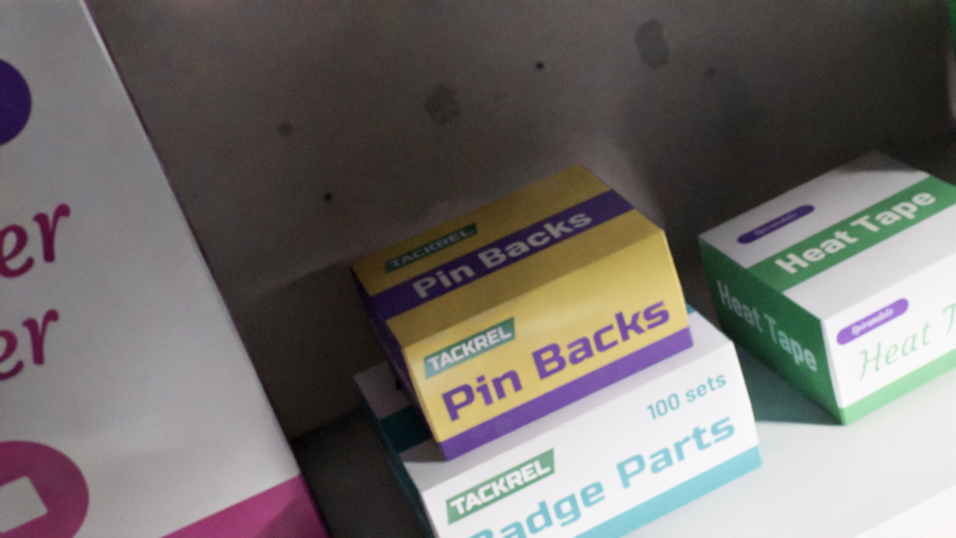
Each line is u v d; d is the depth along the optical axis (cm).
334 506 69.9
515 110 74.0
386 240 74.3
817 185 70.9
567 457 58.9
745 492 61.7
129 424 59.2
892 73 81.5
